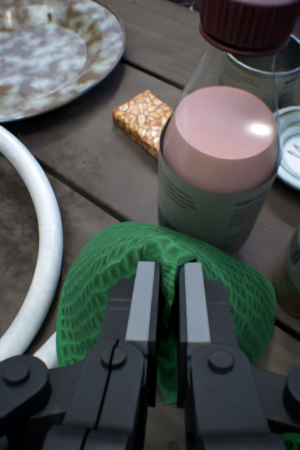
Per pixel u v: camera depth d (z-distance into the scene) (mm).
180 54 391
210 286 105
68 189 304
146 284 99
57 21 418
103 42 373
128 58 388
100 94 360
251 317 186
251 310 186
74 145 327
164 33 411
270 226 285
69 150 325
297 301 231
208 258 164
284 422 64
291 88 314
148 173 311
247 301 183
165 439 213
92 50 382
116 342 77
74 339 206
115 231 204
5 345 224
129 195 300
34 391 65
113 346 74
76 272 206
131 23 423
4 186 307
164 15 431
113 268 138
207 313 94
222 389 66
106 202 298
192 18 428
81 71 368
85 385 67
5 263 272
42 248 258
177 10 437
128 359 73
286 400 66
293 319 249
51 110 318
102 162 317
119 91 362
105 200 298
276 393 70
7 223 289
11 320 250
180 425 217
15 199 298
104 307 149
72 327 207
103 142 329
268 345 240
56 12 417
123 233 181
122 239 147
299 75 308
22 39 407
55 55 389
